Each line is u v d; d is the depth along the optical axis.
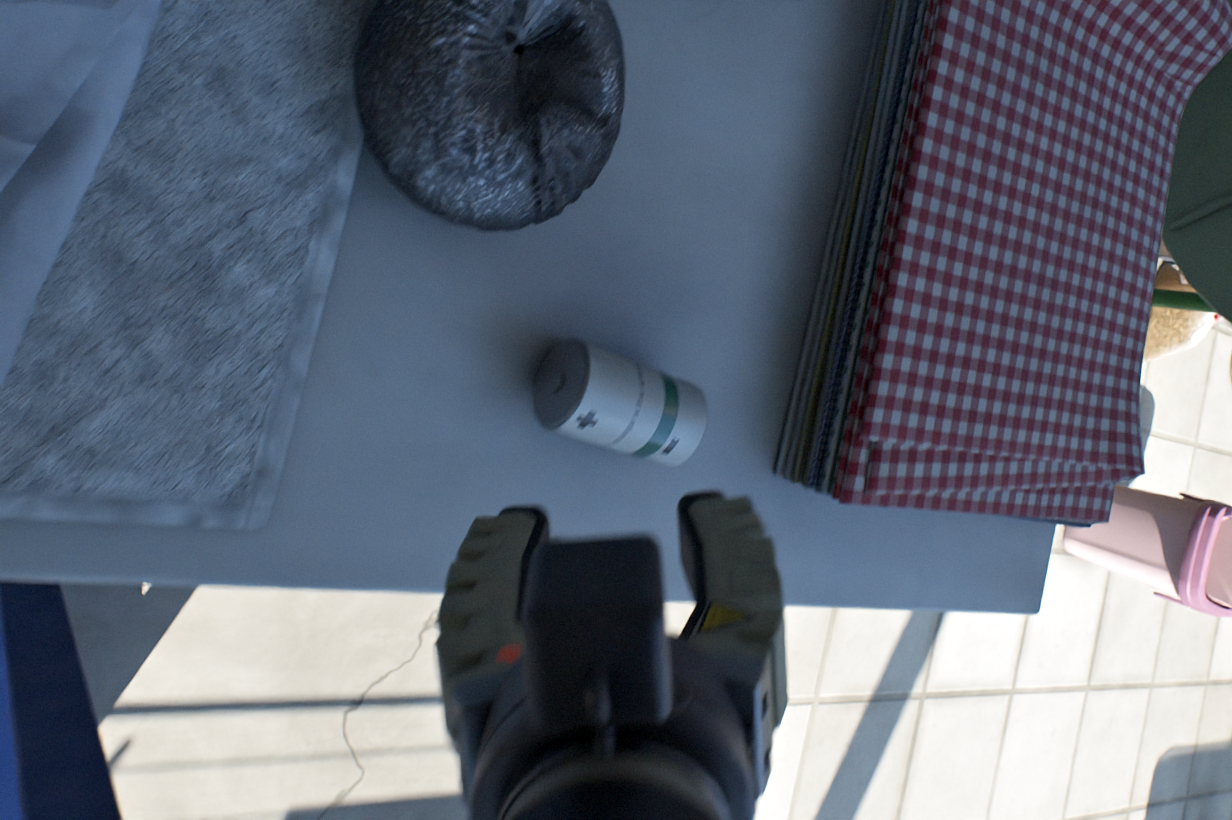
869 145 0.444
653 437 0.361
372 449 0.332
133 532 0.290
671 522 0.409
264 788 1.167
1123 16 0.501
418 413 0.340
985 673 2.006
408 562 0.342
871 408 0.421
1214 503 1.939
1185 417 2.431
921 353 0.438
